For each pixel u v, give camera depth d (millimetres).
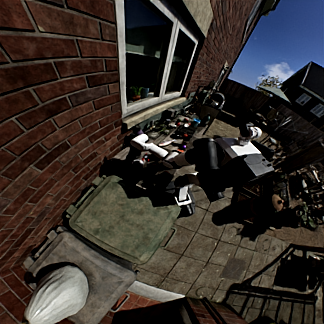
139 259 423
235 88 3682
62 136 391
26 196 334
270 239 1342
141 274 939
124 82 485
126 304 644
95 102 416
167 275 966
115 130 719
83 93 326
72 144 474
